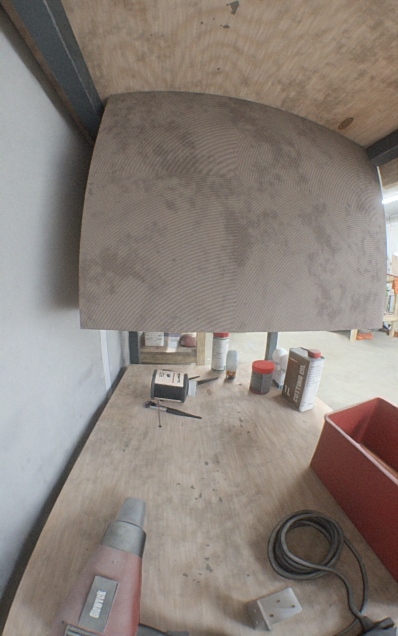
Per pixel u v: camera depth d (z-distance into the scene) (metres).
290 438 0.365
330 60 0.094
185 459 0.320
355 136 0.234
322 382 0.908
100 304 0.254
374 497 0.119
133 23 0.069
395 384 0.740
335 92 0.151
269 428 0.410
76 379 0.391
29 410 0.217
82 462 0.270
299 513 0.165
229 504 0.218
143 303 0.260
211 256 0.260
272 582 0.081
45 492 0.189
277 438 0.371
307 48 0.089
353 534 0.111
